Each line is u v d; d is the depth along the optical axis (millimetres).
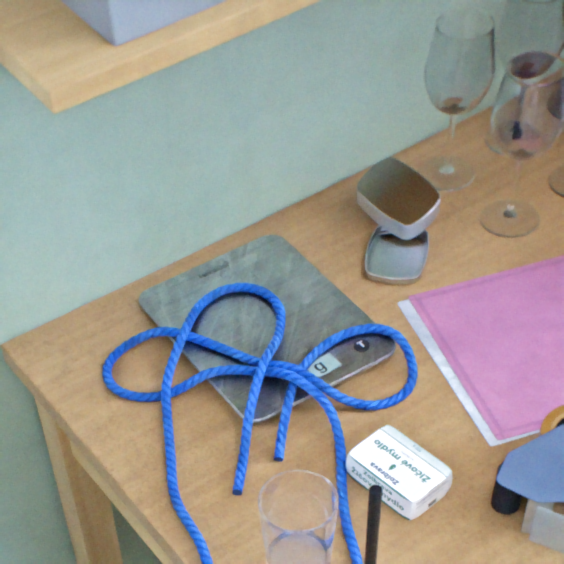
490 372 1291
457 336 1328
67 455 1451
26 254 1297
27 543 1615
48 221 1286
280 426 1228
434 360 1307
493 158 1531
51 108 924
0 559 1603
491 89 1586
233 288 1355
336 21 1352
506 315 1345
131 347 1331
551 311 1344
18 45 951
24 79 943
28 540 1612
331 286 1363
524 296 1363
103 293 1401
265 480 1210
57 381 1311
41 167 1237
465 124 1579
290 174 1461
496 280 1383
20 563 1634
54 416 1302
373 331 1305
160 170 1334
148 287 1404
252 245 1414
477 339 1324
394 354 1317
